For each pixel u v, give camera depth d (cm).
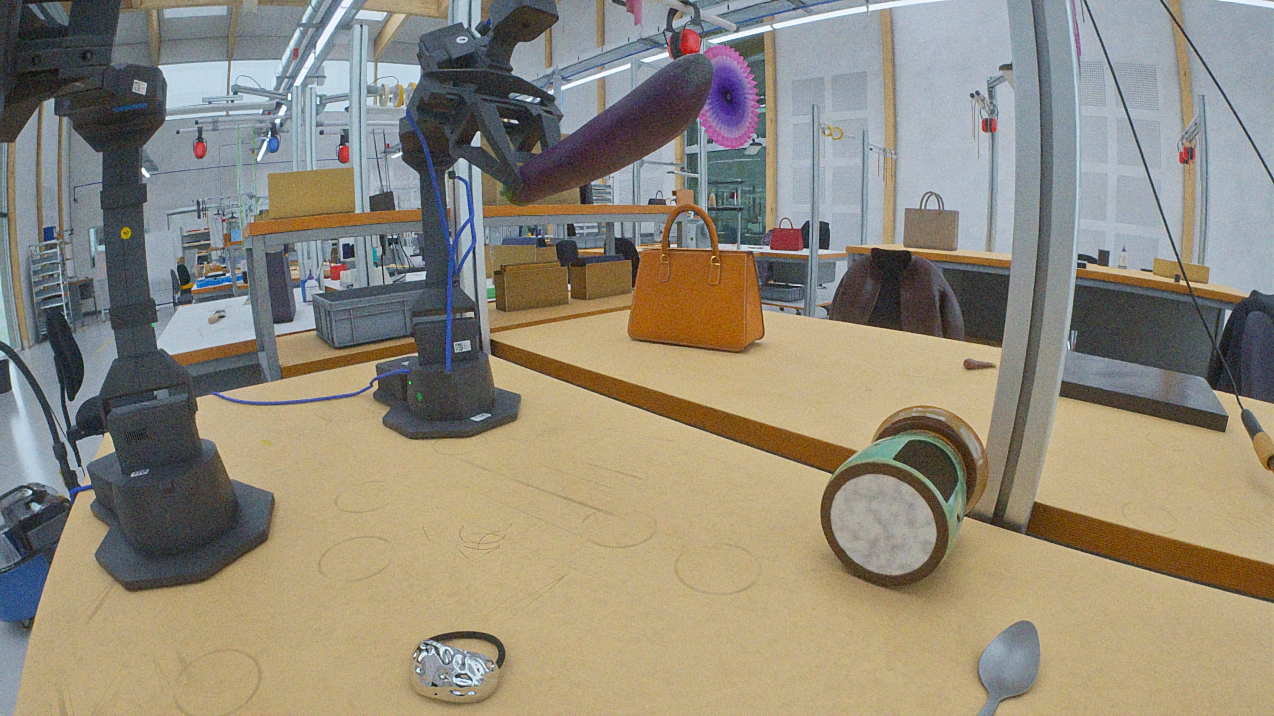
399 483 56.8
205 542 39.4
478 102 39.0
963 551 41.8
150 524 35.2
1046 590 34.6
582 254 501.7
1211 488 42.8
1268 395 87.7
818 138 403.1
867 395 84.6
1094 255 434.9
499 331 145.7
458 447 66.9
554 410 80.5
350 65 173.7
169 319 698.6
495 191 147.1
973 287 330.6
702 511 51.8
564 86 742.6
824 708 27.6
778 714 27.6
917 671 29.4
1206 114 189.4
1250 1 165.5
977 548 41.9
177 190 975.2
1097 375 81.0
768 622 35.9
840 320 202.5
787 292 480.9
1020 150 38.6
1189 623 25.6
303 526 46.5
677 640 34.5
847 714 26.9
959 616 33.9
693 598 39.0
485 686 28.9
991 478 45.8
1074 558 37.7
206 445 44.2
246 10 74.9
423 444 67.6
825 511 40.9
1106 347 268.2
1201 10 271.3
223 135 1027.3
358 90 176.9
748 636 34.6
